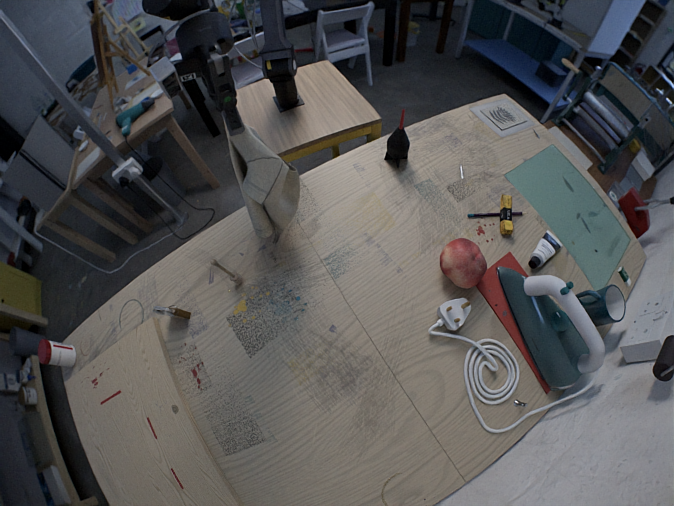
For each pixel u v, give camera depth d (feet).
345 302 1.596
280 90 1.961
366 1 4.628
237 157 1.138
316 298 1.610
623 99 3.323
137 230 5.270
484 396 1.354
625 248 1.639
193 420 1.322
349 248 1.720
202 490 1.120
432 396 1.378
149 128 3.392
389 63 7.016
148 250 5.051
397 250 1.703
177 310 1.458
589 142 2.820
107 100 3.930
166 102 3.349
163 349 1.466
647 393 0.650
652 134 3.030
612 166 2.662
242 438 1.313
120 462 1.126
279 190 1.336
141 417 1.276
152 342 1.464
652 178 2.635
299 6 4.194
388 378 1.428
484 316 1.527
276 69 1.762
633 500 0.298
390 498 1.164
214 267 1.708
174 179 5.020
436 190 1.862
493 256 1.665
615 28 2.583
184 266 1.721
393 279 1.636
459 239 1.482
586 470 0.628
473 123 2.137
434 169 1.934
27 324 4.016
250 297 1.624
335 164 1.976
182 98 6.440
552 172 1.927
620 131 2.141
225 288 1.652
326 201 1.855
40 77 1.171
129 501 1.003
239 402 1.393
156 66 0.629
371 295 1.605
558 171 1.933
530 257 1.616
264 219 1.488
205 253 1.750
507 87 6.812
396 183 1.892
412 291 1.604
